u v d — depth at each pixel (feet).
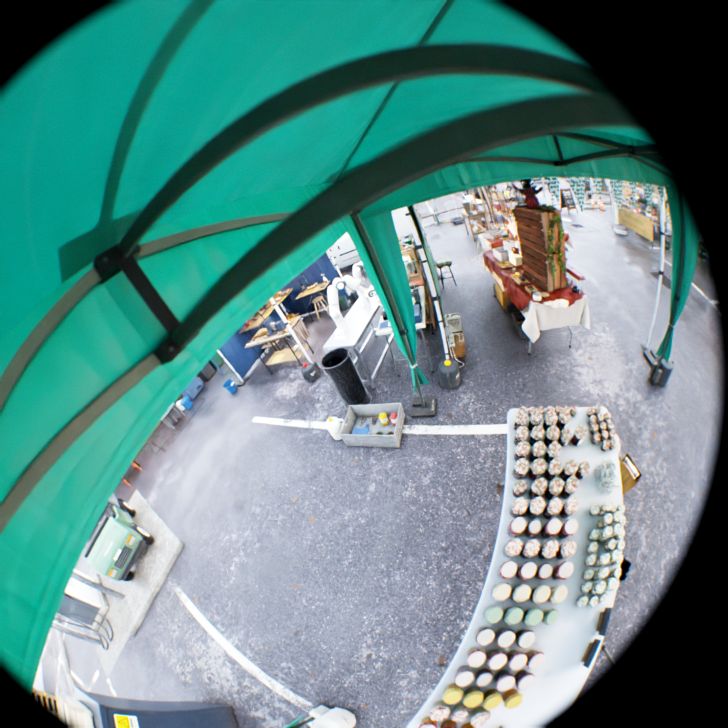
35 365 0.701
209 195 1.497
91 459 0.923
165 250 1.397
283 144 1.375
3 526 0.313
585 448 2.033
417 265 8.756
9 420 0.539
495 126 0.186
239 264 0.706
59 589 0.451
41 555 0.469
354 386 8.699
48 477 0.681
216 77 0.403
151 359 1.230
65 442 0.761
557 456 2.236
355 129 1.985
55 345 0.806
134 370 1.138
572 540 1.246
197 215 1.594
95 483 0.907
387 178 0.384
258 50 0.331
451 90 1.115
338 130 1.732
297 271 2.664
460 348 8.086
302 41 0.341
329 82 0.266
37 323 0.705
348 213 0.481
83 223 0.663
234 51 0.291
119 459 1.069
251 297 2.070
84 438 0.909
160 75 0.248
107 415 1.053
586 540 1.161
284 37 0.289
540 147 1.490
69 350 0.880
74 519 0.730
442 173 3.064
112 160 0.494
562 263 3.898
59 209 0.454
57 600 0.398
